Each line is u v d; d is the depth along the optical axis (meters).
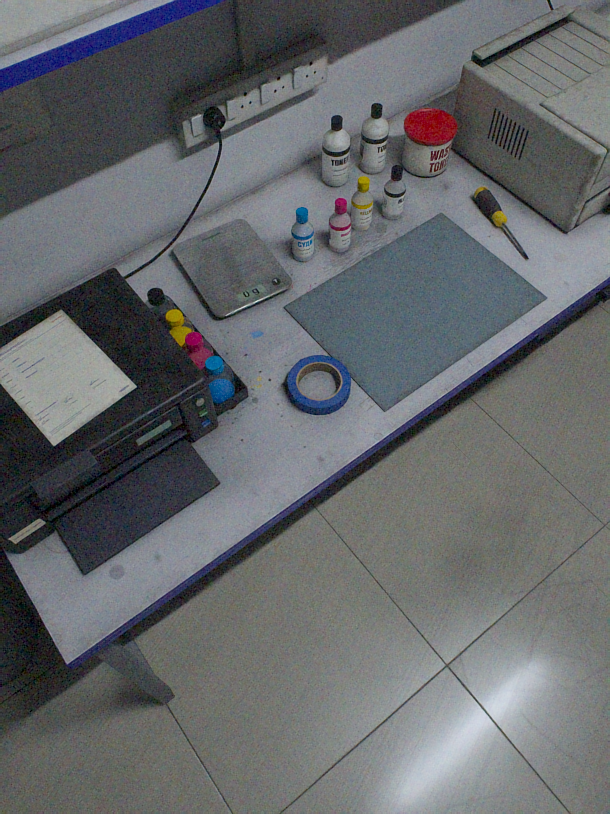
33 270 1.271
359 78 1.460
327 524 1.883
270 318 1.299
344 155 1.422
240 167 1.421
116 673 1.684
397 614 1.753
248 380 1.225
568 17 1.471
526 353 2.180
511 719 1.623
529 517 1.889
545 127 1.297
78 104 1.099
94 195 1.240
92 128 1.144
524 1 1.629
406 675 1.676
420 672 1.679
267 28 1.225
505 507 1.905
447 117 1.455
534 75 1.368
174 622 1.748
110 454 1.015
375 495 1.928
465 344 1.259
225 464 1.138
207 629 1.738
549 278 1.345
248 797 1.543
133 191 1.290
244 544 1.087
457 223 1.427
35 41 0.737
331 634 1.729
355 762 1.578
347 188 1.485
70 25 0.750
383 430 1.169
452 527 1.876
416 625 1.739
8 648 1.547
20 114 1.050
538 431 2.031
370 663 1.691
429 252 1.380
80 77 1.070
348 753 1.589
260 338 1.274
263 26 1.217
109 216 1.295
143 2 0.779
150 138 1.231
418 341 1.264
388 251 1.383
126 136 1.197
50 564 1.050
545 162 1.342
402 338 1.268
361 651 1.706
